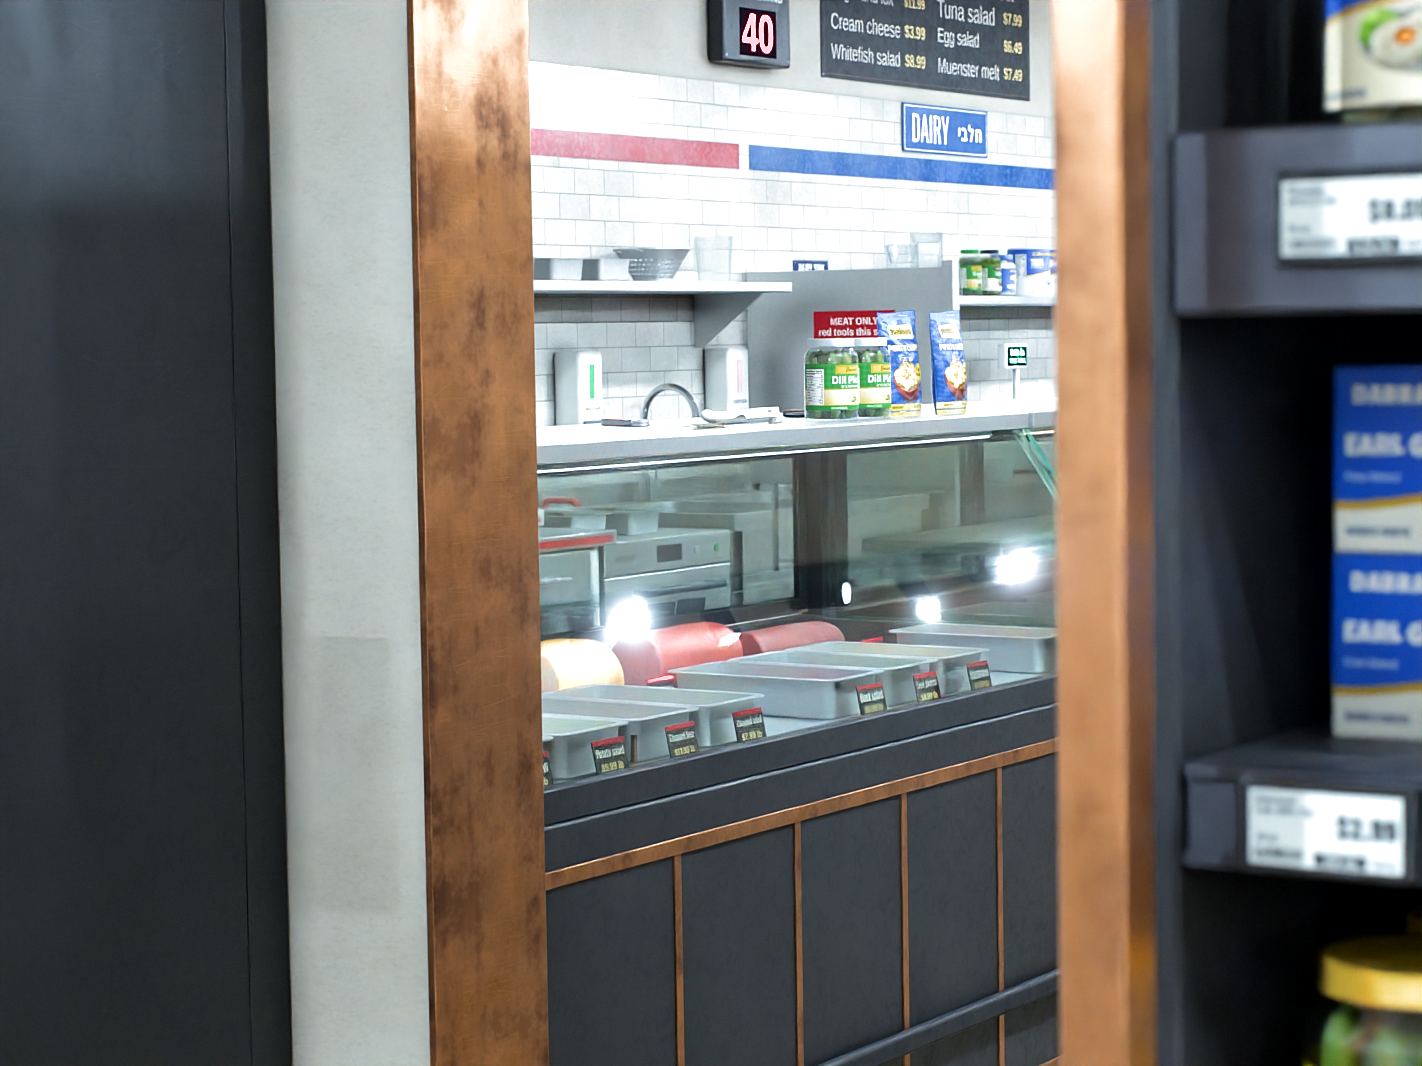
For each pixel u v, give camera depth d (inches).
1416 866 43.80
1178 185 45.51
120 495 137.43
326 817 146.08
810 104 397.26
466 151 142.91
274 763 146.58
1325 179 43.94
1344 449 48.37
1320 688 50.98
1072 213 44.02
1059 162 44.08
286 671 146.89
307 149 144.05
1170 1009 46.58
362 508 143.61
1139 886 44.69
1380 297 43.89
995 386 441.92
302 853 147.07
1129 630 44.20
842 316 377.10
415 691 142.56
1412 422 47.70
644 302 366.46
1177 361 45.92
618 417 362.47
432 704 141.75
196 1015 142.41
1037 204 451.62
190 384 141.07
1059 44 43.96
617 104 360.78
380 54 141.25
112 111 136.44
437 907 142.42
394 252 141.55
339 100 142.78
